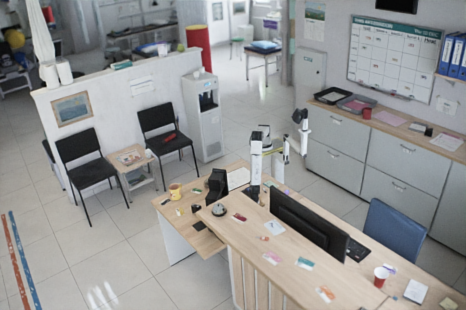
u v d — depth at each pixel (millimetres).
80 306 2701
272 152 2649
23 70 7302
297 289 1488
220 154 4549
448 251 2966
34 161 4777
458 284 2654
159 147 3871
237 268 2232
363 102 3584
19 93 7518
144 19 9593
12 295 2790
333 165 3773
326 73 3990
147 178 3965
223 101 6191
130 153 3885
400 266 1975
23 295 2791
